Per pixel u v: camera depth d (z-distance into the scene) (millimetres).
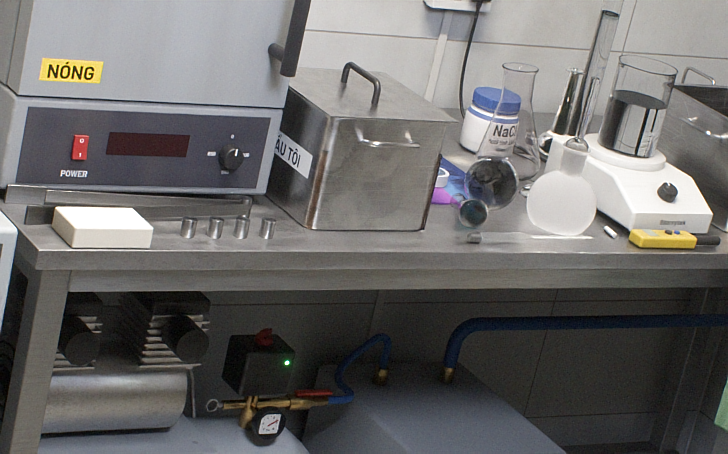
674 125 3387
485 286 3002
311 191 2857
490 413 3585
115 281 2684
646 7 3768
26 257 2619
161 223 2769
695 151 3344
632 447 4142
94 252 2627
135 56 2725
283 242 2803
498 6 3602
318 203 2859
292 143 2898
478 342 3895
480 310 3865
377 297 3725
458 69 3614
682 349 4105
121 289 2694
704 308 4060
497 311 3887
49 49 2660
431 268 2912
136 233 2650
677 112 3381
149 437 3233
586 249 3059
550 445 3514
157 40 2732
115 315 3467
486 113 3375
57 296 2650
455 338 3640
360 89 2957
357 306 3716
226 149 2841
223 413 3663
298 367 3705
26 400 2691
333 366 3627
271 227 2797
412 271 2923
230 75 2809
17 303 3096
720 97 3478
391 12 3497
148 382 3163
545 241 3052
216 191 2875
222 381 3634
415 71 3570
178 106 2791
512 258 2979
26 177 2719
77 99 2715
